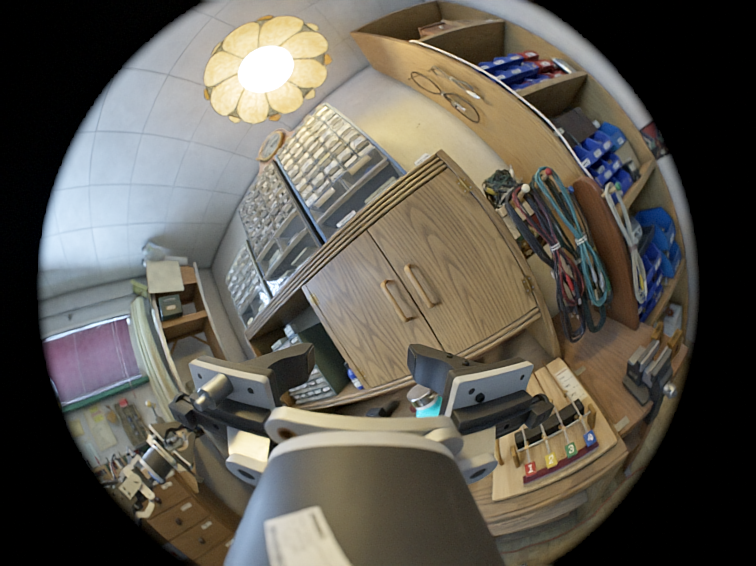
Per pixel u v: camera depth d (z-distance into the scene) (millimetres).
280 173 583
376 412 594
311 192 537
